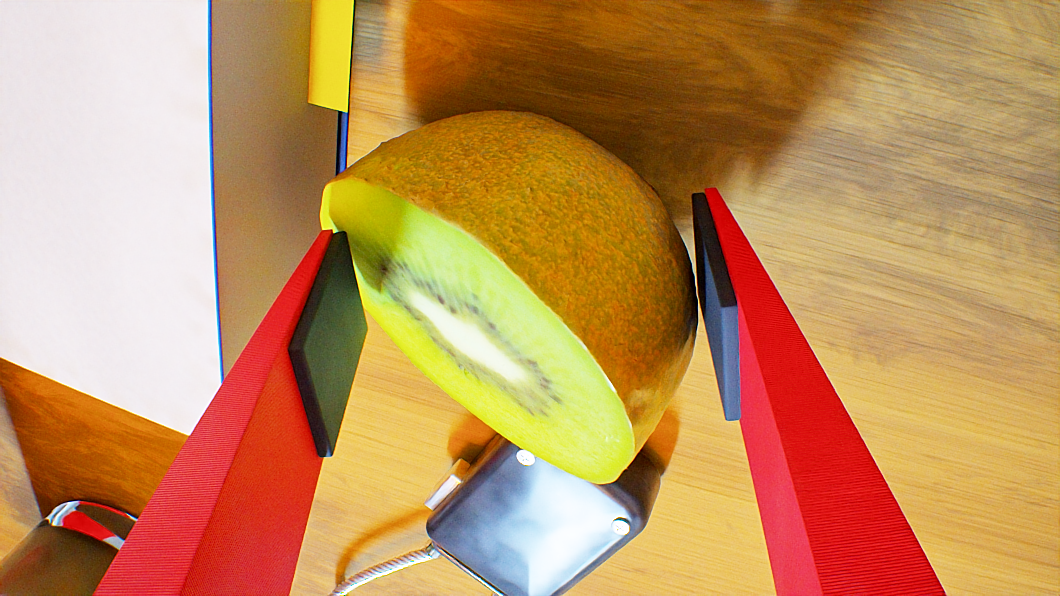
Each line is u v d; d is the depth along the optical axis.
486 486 0.195
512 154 0.139
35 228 0.160
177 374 0.166
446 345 0.160
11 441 0.270
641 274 0.136
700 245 0.145
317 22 0.157
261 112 0.152
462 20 0.164
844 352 0.173
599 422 0.142
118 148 0.145
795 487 0.092
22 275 0.167
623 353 0.132
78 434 0.256
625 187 0.141
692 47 0.155
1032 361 0.162
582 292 0.131
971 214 0.153
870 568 0.082
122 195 0.149
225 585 0.100
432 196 0.134
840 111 0.152
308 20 0.157
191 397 0.167
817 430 0.099
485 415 0.172
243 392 0.118
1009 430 0.170
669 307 0.138
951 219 0.155
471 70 0.168
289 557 0.120
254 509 0.111
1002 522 0.180
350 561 0.244
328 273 0.145
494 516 0.197
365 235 0.152
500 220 0.131
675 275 0.141
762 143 0.159
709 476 0.196
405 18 0.167
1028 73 0.139
